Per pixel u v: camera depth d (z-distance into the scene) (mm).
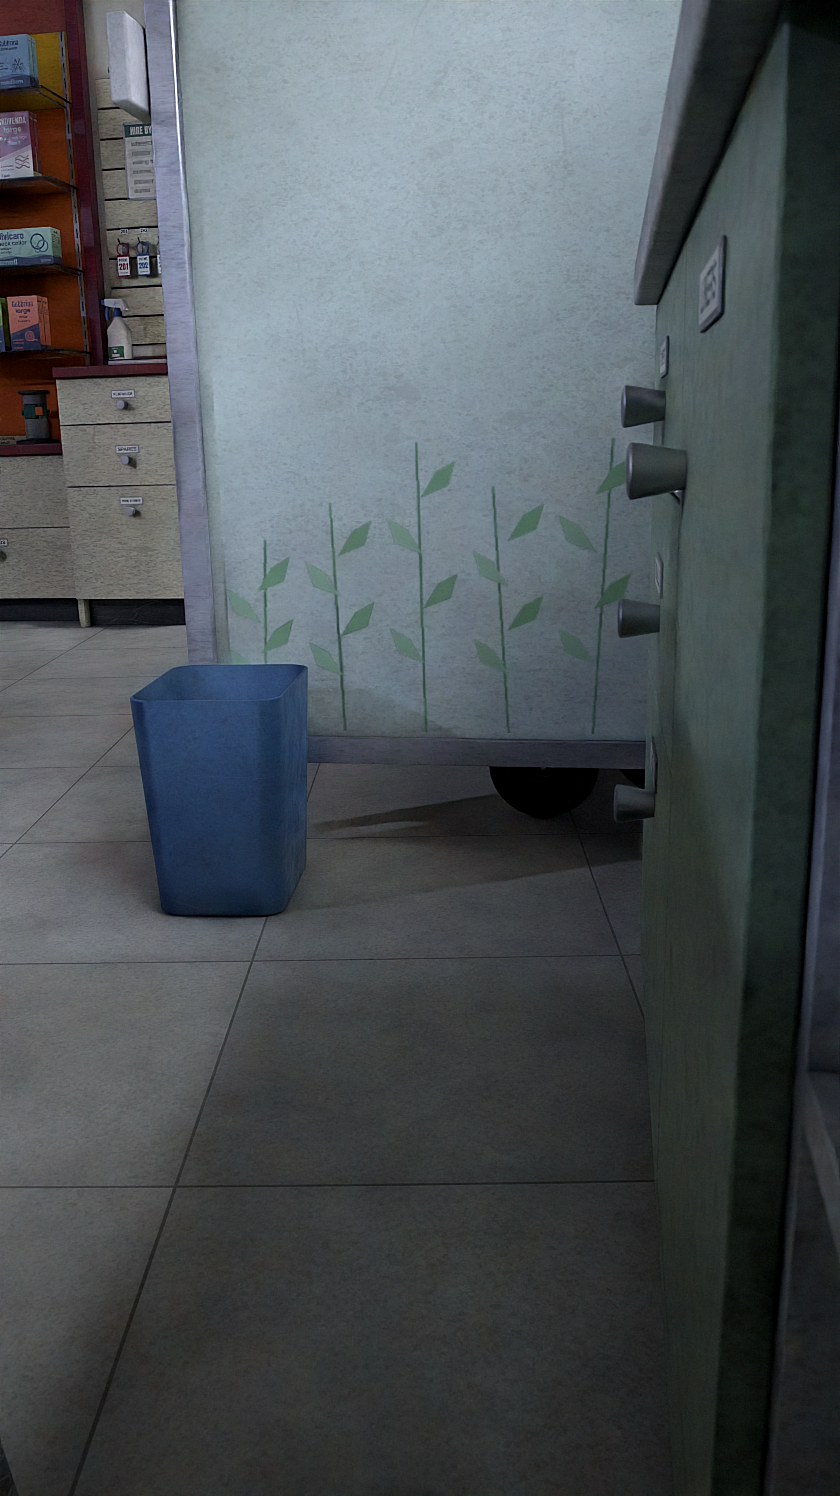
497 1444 740
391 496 1673
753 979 361
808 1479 393
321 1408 771
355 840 1864
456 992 1350
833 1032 351
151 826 1553
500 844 1830
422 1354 816
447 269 1583
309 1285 886
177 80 1563
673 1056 664
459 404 1626
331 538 1701
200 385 1674
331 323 1625
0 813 2043
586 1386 784
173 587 3961
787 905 354
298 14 1529
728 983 395
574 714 1713
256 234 1609
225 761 1508
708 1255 441
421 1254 917
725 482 431
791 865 350
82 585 4009
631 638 1672
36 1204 988
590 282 1560
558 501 1639
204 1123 1102
